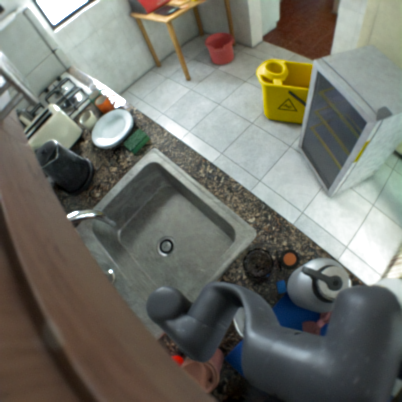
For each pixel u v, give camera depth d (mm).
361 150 1032
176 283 882
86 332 81
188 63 2514
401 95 868
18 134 205
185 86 2357
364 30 1057
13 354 50
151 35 2307
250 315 285
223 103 2153
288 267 661
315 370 174
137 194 974
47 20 1485
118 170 933
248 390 456
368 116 867
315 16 2530
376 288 189
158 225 991
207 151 1975
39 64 1271
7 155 144
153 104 2345
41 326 68
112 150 984
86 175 919
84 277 118
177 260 917
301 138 1657
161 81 2475
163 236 966
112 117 1032
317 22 2464
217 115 2108
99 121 1031
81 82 1289
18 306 68
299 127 1891
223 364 594
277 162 1808
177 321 363
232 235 851
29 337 62
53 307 77
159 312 373
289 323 603
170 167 881
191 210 987
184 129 2120
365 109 877
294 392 177
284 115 1860
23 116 966
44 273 89
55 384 54
